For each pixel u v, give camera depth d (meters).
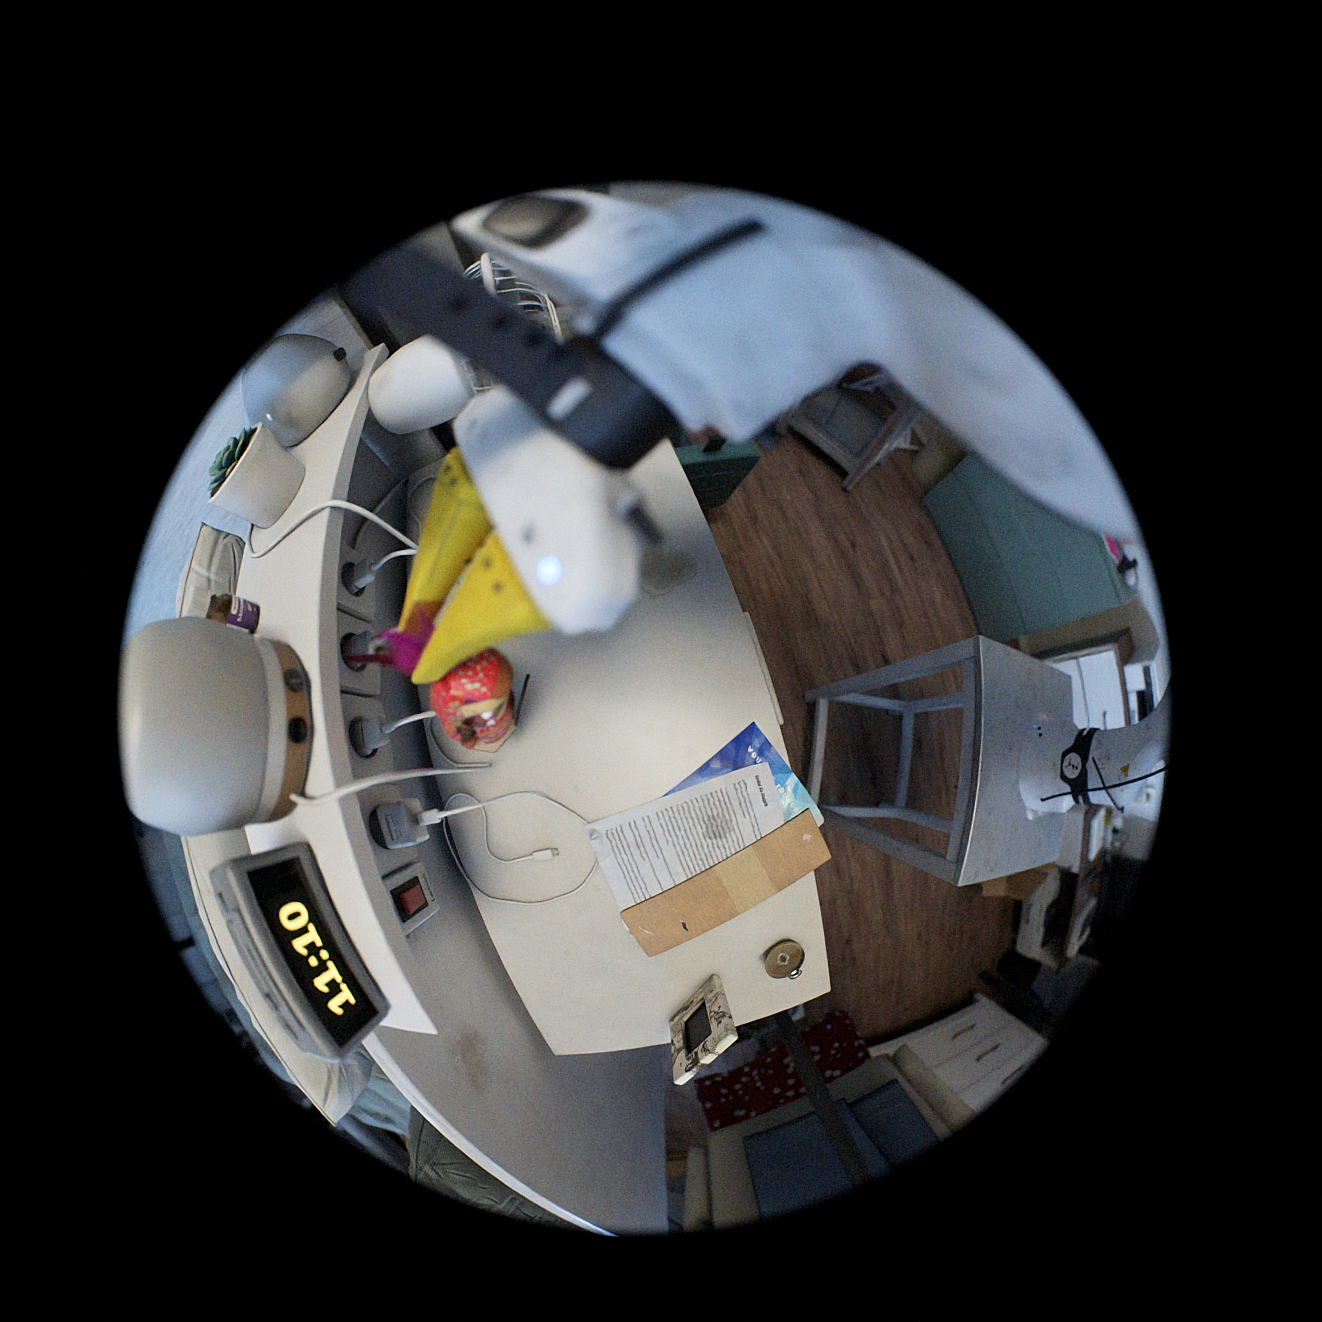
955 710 1.111
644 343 0.062
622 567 0.107
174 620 0.061
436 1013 0.141
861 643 1.138
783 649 1.139
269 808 0.118
